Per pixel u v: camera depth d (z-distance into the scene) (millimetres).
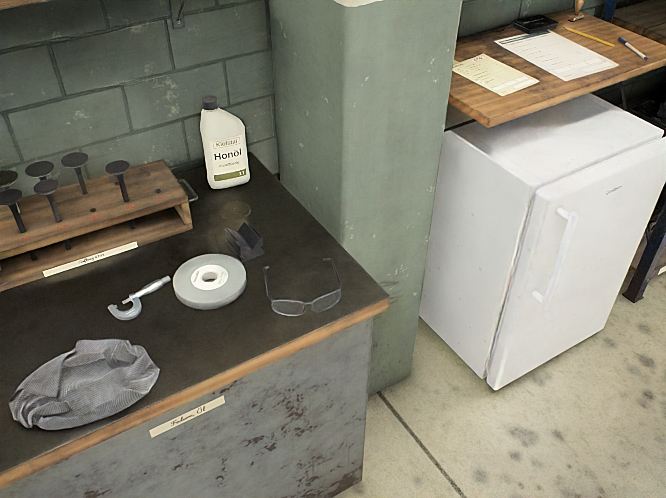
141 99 1463
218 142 1488
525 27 1900
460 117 1880
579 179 1643
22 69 1288
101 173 1515
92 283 1319
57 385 1101
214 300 1255
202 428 1250
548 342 2098
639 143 1790
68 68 1336
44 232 1294
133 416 1084
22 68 1287
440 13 1338
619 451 1976
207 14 1432
